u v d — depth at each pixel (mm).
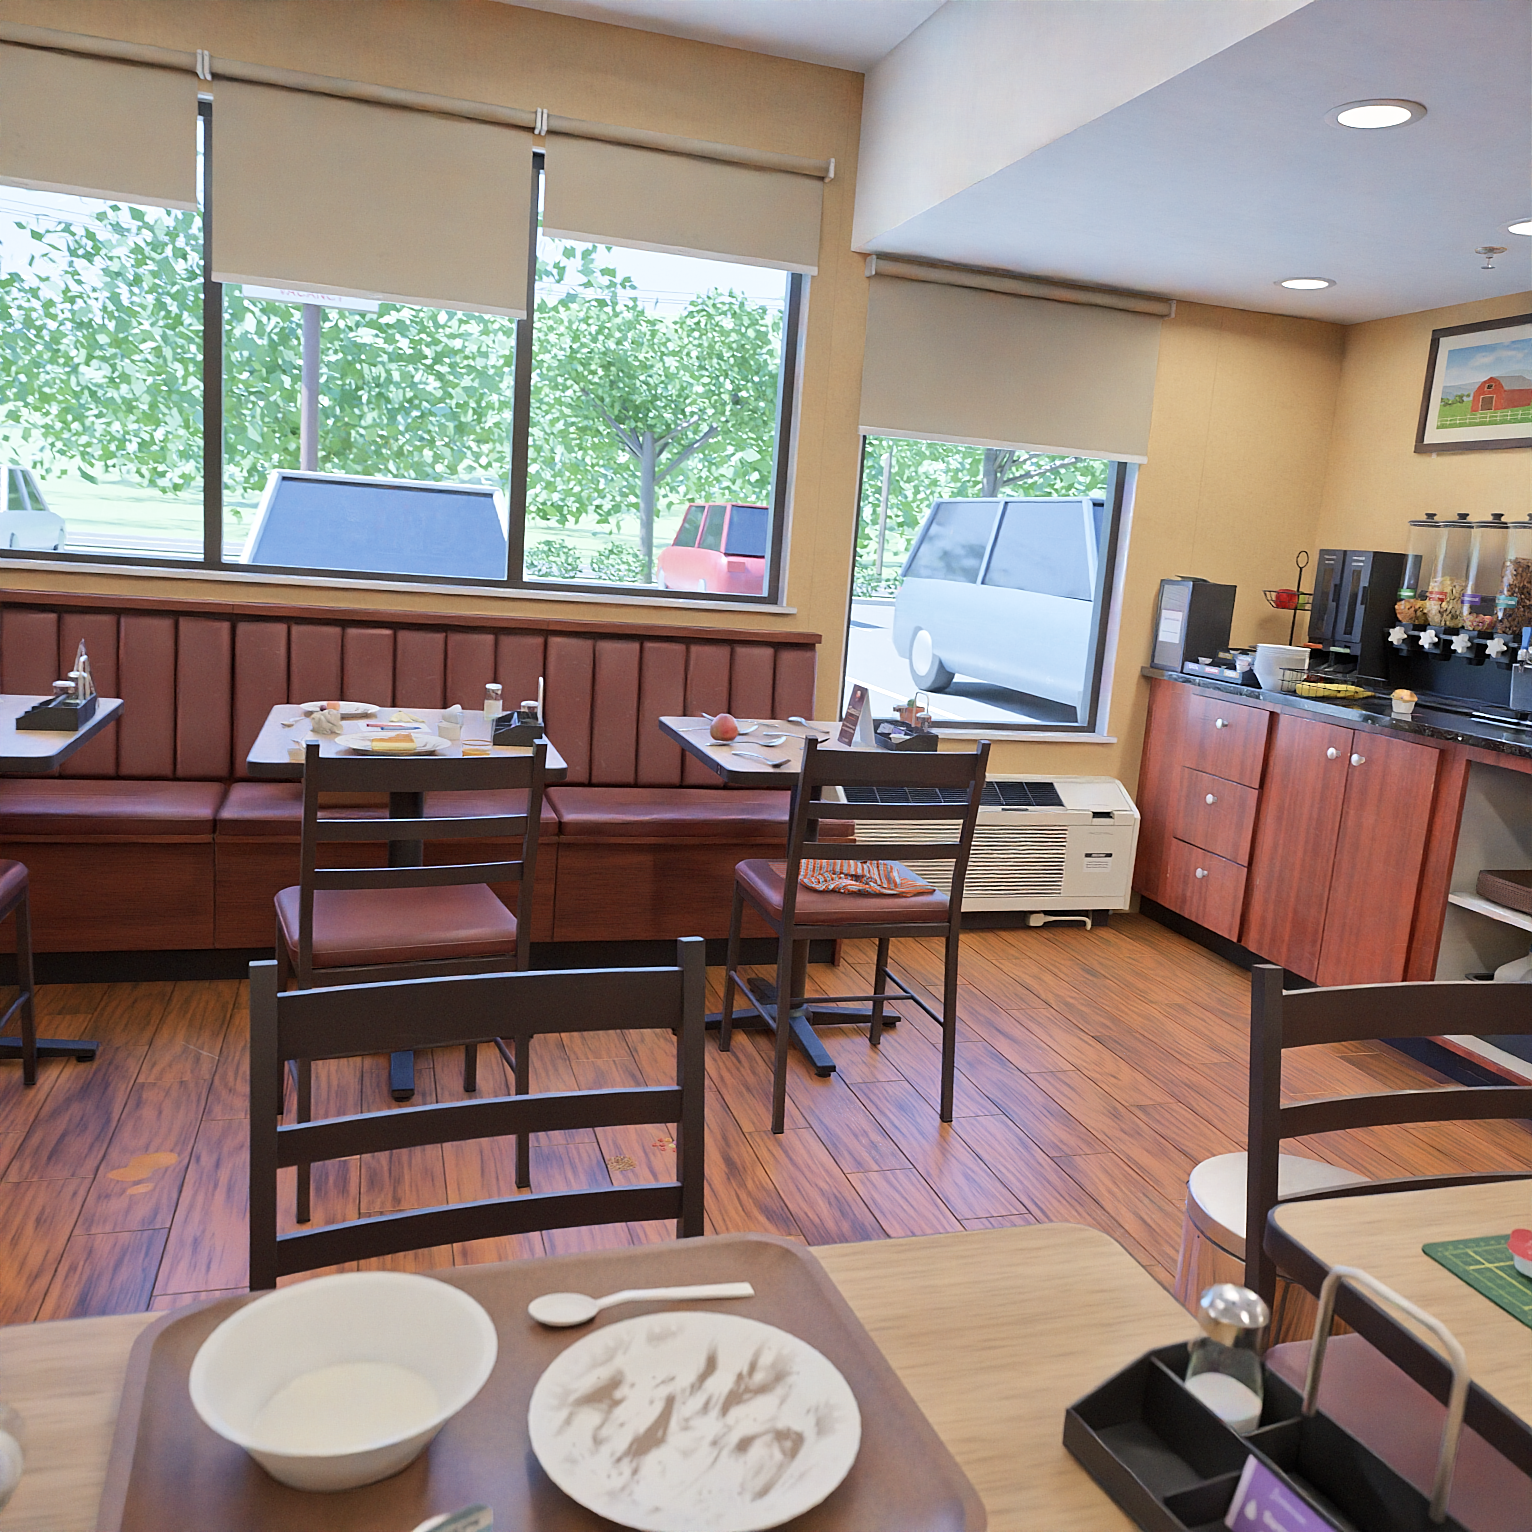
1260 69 2268
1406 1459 1123
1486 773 3262
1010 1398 761
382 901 2500
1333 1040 1326
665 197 3709
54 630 3402
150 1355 712
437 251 3560
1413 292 3893
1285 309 4282
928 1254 909
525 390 3768
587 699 3835
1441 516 4049
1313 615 4267
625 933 3580
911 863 4111
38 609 3395
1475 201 2939
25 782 3336
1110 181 3000
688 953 1222
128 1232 2170
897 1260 899
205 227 3453
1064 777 4415
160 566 3572
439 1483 656
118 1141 2469
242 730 3558
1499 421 3836
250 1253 1071
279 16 3361
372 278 3525
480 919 2426
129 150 3304
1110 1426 735
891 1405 720
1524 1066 3099
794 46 3659
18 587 3428
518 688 3770
